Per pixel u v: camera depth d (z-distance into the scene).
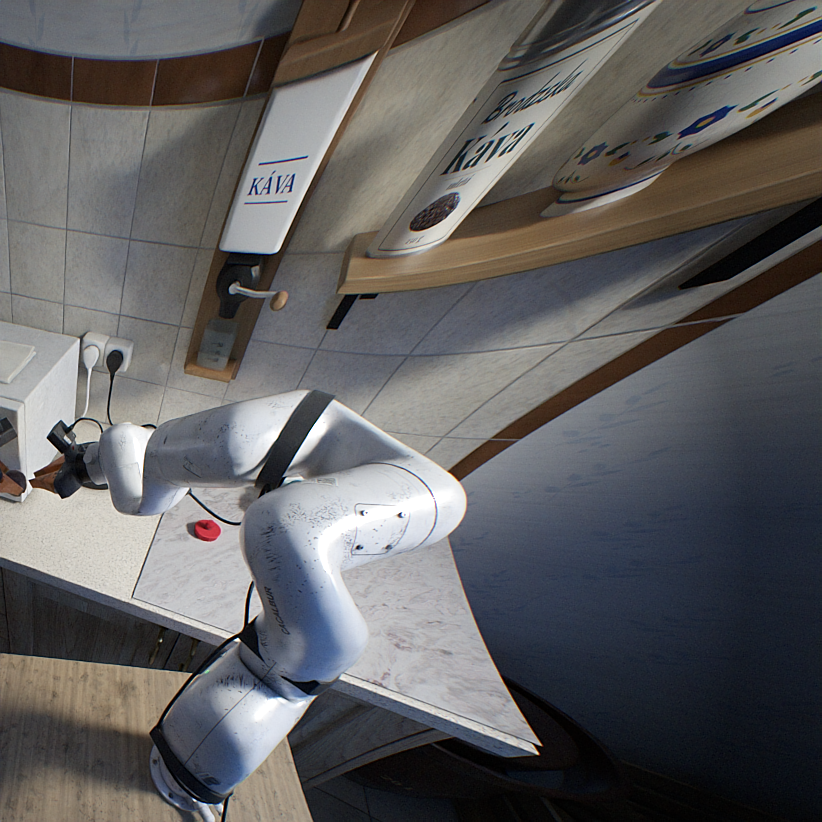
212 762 0.442
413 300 0.898
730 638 1.216
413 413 1.010
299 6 0.793
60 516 1.065
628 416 0.975
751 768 1.429
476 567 1.222
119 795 0.746
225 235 0.828
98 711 0.837
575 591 1.208
